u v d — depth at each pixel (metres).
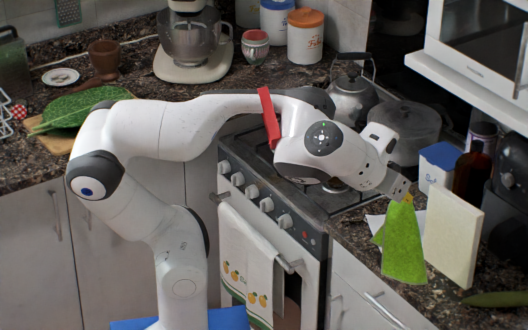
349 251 2.365
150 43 3.257
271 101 1.807
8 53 2.841
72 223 2.787
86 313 2.982
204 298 2.141
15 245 2.711
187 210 2.143
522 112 2.042
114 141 1.801
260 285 2.722
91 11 3.170
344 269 2.483
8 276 2.748
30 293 2.822
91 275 2.921
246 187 2.771
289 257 2.668
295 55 3.120
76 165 1.806
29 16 3.054
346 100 2.796
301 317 2.717
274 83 3.025
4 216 2.644
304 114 1.782
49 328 2.927
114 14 3.224
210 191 3.033
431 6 2.169
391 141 1.801
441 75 2.179
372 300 2.329
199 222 2.138
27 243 2.731
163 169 2.883
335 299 2.528
